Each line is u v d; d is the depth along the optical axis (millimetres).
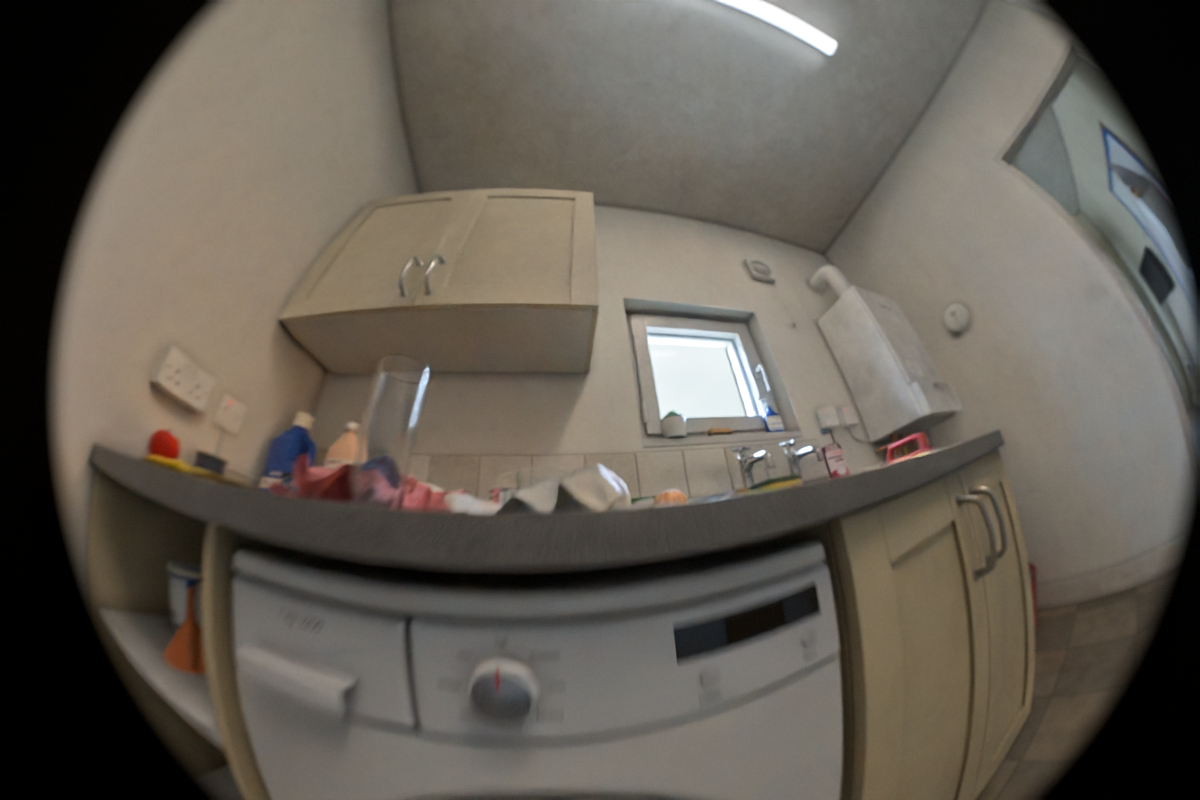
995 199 625
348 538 141
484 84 842
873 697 150
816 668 182
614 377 982
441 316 653
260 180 322
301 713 78
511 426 833
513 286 684
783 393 1134
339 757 70
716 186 1471
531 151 1200
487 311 667
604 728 141
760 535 201
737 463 905
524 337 774
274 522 125
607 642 176
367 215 758
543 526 178
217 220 238
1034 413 614
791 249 1798
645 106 1051
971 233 817
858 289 1141
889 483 248
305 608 127
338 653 120
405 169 1040
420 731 113
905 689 157
